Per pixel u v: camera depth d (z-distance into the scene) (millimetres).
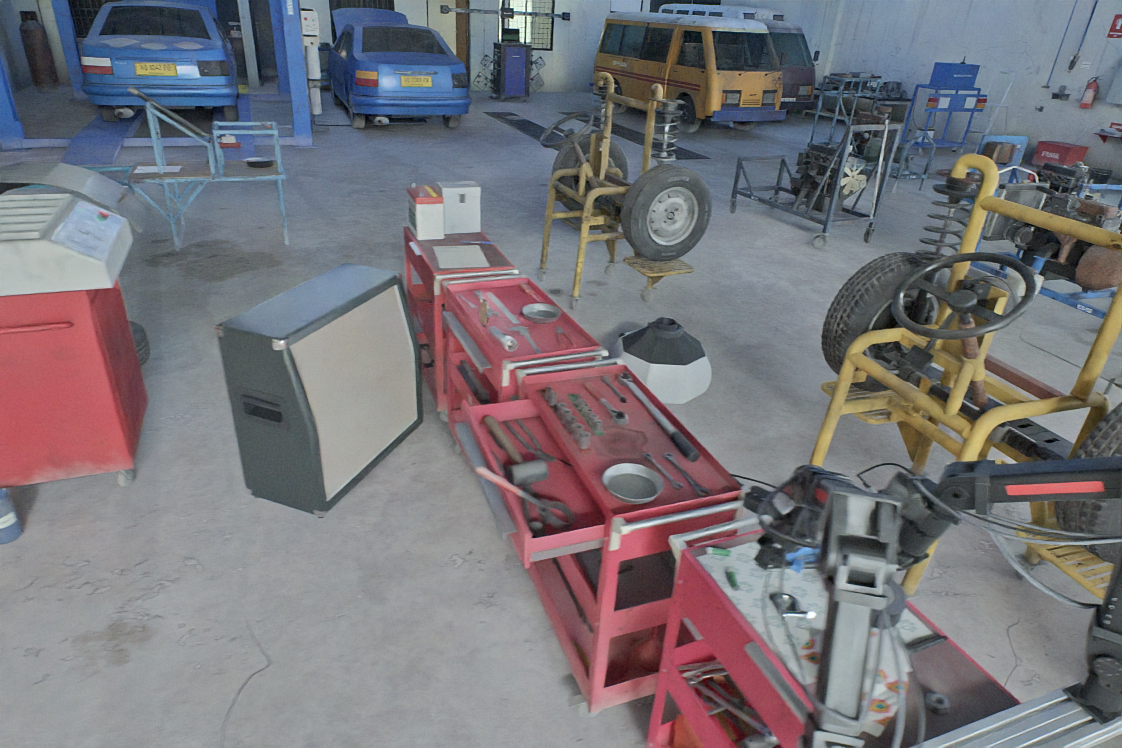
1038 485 1080
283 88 12497
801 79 13133
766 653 1274
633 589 1935
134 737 1880
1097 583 2082
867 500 959
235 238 5645
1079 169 6545
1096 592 2057
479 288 2893
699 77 11276
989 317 1869
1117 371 4305
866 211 7643
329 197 6931
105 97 8378
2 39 11545
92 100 8417
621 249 5948
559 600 2257
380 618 2285
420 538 2634
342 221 6228
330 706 1994
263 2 15635
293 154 8646
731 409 3627
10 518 2476
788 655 1268
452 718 1981
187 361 3766
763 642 1296
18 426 2492
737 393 3785
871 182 9069
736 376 3964
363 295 2763
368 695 2032
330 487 2715
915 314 2774
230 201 6606
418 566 2503
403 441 3201
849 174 6158
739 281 5391
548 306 2692
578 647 2076
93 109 10783
